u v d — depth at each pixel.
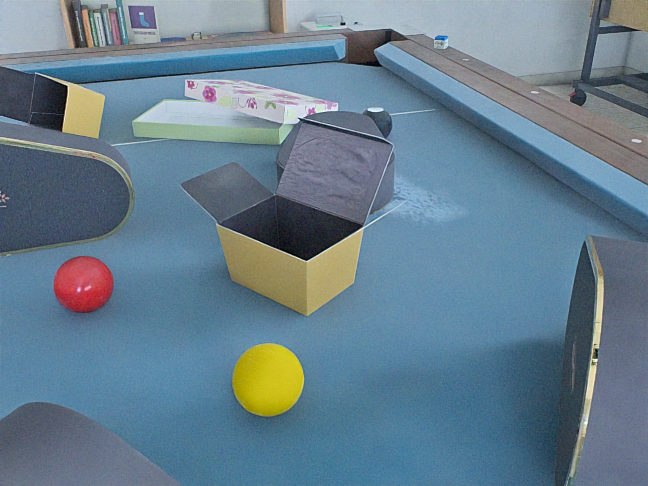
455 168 0.835
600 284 0.336
